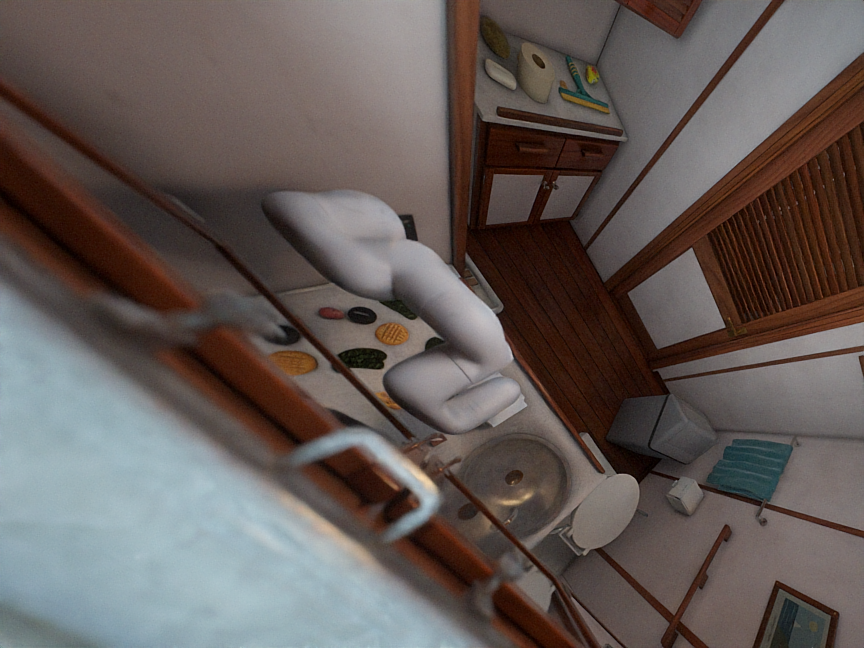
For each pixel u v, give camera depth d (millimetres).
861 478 1201
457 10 279
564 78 1070
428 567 215
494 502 853
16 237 126
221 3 220
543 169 1214
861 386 1253
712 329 1669
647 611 1098
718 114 1015
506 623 265
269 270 489
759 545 1135
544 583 471
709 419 2168
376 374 633
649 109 1155
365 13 260
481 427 766
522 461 929
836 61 774
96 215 155
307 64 274
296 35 253
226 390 175
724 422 2065
